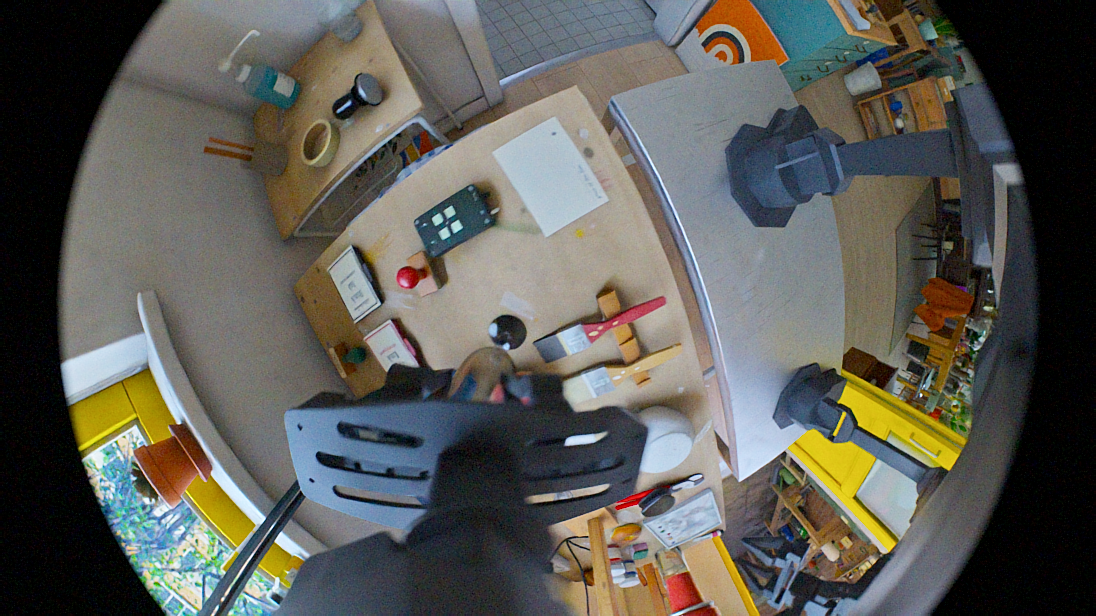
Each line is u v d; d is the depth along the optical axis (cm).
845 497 57.0
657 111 31.1
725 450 63.3
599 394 37.1
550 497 46.0
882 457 18.2
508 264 33.8
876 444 20.4
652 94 30.3
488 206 31.8
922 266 103.2
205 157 15.7
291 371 29.3
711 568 80.1
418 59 47.5
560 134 29.3
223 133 18.8
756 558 210.7
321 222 48.1
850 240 102.7
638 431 9.2
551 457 8.1
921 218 88.7
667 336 36.6
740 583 62.9
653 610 72.3
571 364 37.5
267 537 9.8
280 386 26.1
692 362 37.9
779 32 35.2
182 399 8.8
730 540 195.0
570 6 74.4
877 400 47.2
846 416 29.1
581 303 35.2
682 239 37.6
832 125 82.2
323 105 27.3
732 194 33.8
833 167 17.3
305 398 29.8
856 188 92.4
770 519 191.2
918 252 99.4
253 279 26.5
